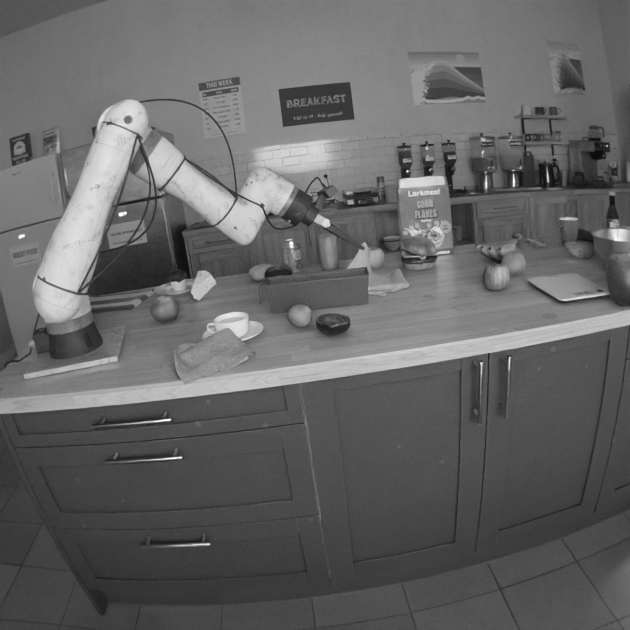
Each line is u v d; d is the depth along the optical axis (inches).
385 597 54.11
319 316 45.99
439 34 151.14
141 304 64.24
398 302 51.62
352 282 51.68
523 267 55.12
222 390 39.21
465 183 167.22
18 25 130.45
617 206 150.32
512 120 162.01
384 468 47.30
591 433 48.93
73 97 146.94
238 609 54.26
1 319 158.85
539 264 59.82
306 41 149.30
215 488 46.48
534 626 43.79
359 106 157.38
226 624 51.66
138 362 43.62
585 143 150.55
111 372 41.90
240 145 158.19
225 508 46.95
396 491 48.33
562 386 46.53
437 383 44.97
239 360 40.75
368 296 52.16
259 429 44.52
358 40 150.38
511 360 44.65
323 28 148.28
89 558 48.70
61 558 62.66
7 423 42.46
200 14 143.05
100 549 48.29
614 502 52.92
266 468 46.18
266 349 43.27
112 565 49.15
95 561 48.88
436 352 39.78
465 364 44.30
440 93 157.47
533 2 147.90
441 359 40.00
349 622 50.78
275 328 48.38
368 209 143.10
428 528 50.40
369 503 48.50
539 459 49.08
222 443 44.65
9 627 47.35
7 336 161.98
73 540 47.37
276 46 149.06
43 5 121.78
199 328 51.22
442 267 63.73
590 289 45.60
